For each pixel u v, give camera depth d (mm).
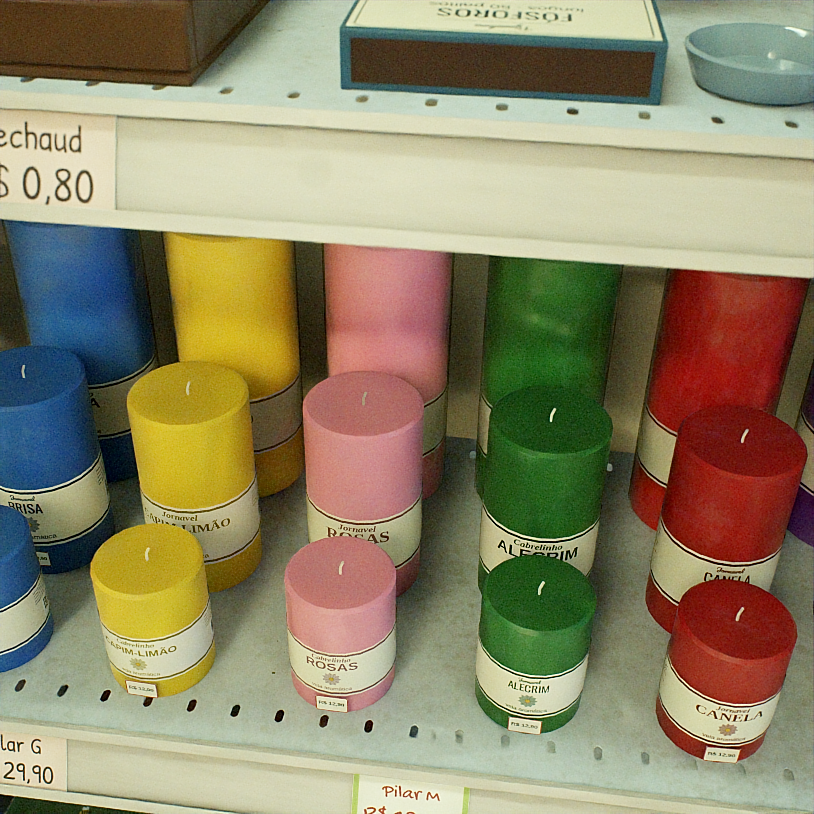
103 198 369
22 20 377
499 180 354
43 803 740
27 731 570
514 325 637
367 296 632
